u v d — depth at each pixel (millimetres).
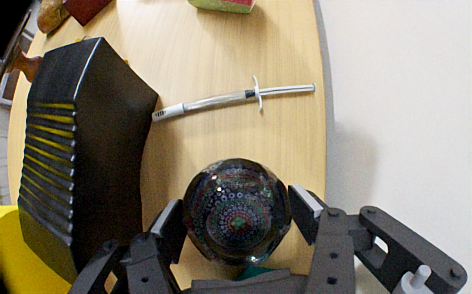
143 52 87
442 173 54
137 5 73
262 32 111
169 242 67
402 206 79
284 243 130
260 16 108
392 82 79
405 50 62
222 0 86
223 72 107
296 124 124
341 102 134
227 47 105
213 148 110
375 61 88
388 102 85
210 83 105
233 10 98
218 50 104
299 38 119
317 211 77
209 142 109
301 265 137
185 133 104
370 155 106
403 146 78
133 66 86
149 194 100
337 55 128
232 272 120
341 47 120
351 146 126
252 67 112
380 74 87
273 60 116
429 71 52
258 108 116
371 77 95
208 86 105
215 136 110
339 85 133
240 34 106
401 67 69
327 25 132
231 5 92
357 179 120
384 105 89
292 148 125
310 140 128
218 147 111
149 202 100
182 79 100
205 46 101
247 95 105
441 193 54
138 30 81
